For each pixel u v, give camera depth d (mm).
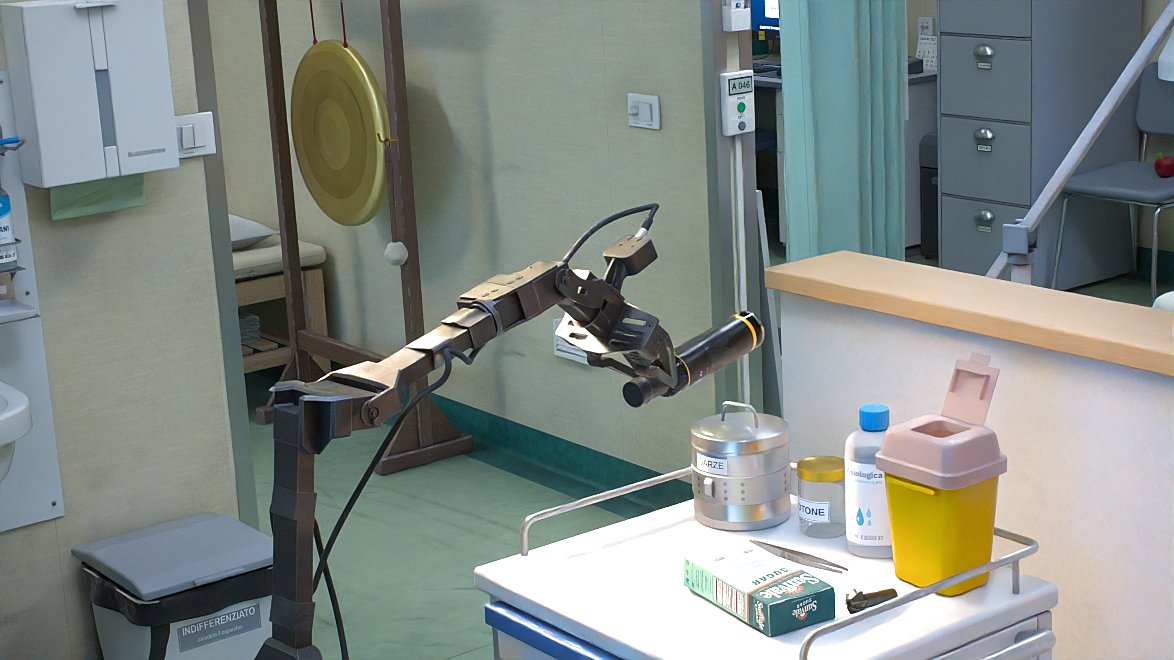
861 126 2965
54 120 3500
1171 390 2246
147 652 3567
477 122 5446
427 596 4589
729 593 2159
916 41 8140
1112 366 2308
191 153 3793
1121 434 2317
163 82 3617
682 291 4847
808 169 2856
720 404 4808
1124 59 7150
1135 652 2363
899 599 2063
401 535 5008
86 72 3522
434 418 5585
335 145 5628
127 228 3747
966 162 7194
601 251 5090
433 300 5819
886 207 3081
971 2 7029
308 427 1883
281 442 1902
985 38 7009
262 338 6332
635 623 2160
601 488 5282
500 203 5430
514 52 5236
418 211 5791
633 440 5134
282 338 6317
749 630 2125
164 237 3797
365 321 6179
